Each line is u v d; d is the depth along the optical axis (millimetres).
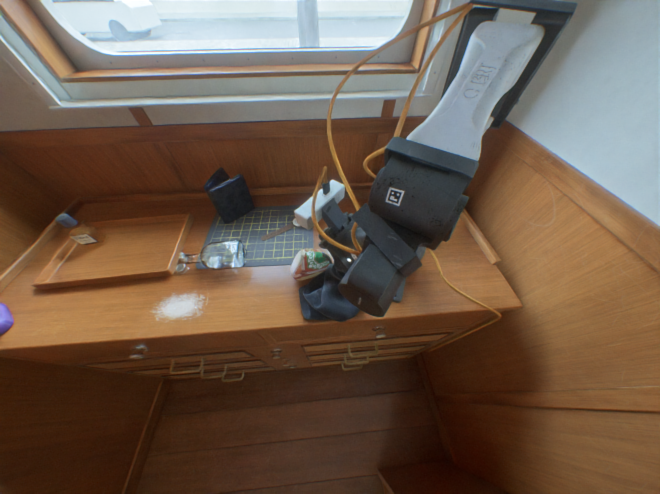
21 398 540
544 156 439
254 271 504
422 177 171
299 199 670
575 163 395
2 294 467
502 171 551
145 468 868
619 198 338
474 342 695
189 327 423
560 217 426
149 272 475
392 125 553
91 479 685
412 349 830
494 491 592
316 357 795
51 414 597
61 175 599
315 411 985
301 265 421
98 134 512
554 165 421
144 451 876
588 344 393
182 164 603
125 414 817
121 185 641
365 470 865
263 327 424
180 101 449
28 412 551
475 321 558
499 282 486
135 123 509
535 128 463
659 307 306
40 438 571
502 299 460
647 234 307
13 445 520
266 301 457
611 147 346
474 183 651
